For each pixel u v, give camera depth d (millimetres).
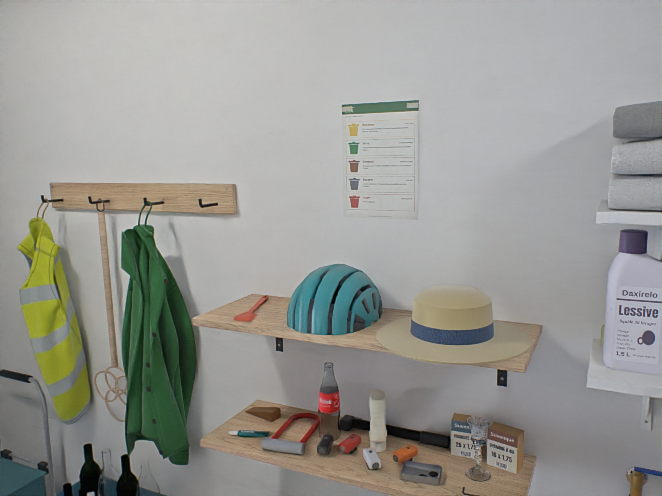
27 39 1991
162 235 1864
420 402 1554
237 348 1803
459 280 1451
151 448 2051
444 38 1370
